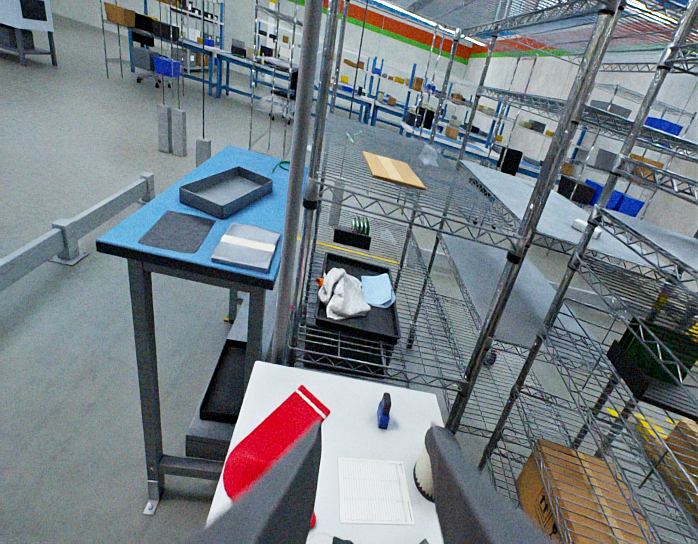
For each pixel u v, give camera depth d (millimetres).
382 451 696
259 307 918
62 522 1082
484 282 1555
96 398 1429
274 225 1098
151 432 1073
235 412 1251
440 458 98
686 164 4278
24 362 1468
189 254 841
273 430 663
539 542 67
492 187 1431
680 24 810
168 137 3876
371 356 1507
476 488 82
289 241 719
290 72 3632
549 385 2366
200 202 1028
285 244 722
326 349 1468
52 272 1936
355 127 1541
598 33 670
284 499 81
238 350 1492
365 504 602
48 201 2490
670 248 753
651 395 940
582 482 1071
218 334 1904
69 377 1469
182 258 821
